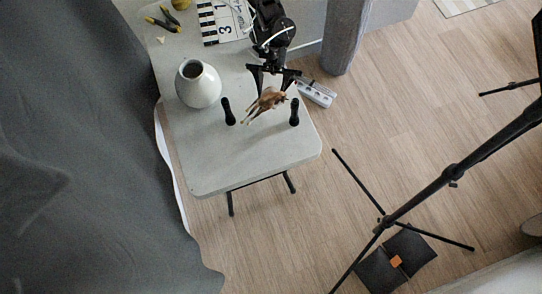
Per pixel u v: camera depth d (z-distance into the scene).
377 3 2.010
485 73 2.087
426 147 1.916
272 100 0.979
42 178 0.308
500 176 1.843
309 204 1.813
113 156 0.790
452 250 1.707
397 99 2.035
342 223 1.771
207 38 1.315
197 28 1.353
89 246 0.437
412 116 1.990
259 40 1.172
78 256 0.406
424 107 2.010
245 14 1.368
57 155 0.572
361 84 2.080
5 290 0.303
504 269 1.496
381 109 2.012
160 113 2.040
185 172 1.129
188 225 1.788
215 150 1.156
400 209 1.275
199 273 0.869
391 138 1.942
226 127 1.187
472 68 2.102
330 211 1.796
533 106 0.590
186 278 0.753
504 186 1.822
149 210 0.949
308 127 1.179
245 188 1.854
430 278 1.662
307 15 1.877
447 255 1.699
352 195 1.825
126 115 1.020
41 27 0.642
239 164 1.135
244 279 1.682
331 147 1.931
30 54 0.586
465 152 1.899
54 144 0.569
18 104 0.499
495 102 2.011
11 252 0.314
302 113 1.200
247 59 1.291
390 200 1.809
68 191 0.545
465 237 1.729
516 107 1.995
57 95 0.649
